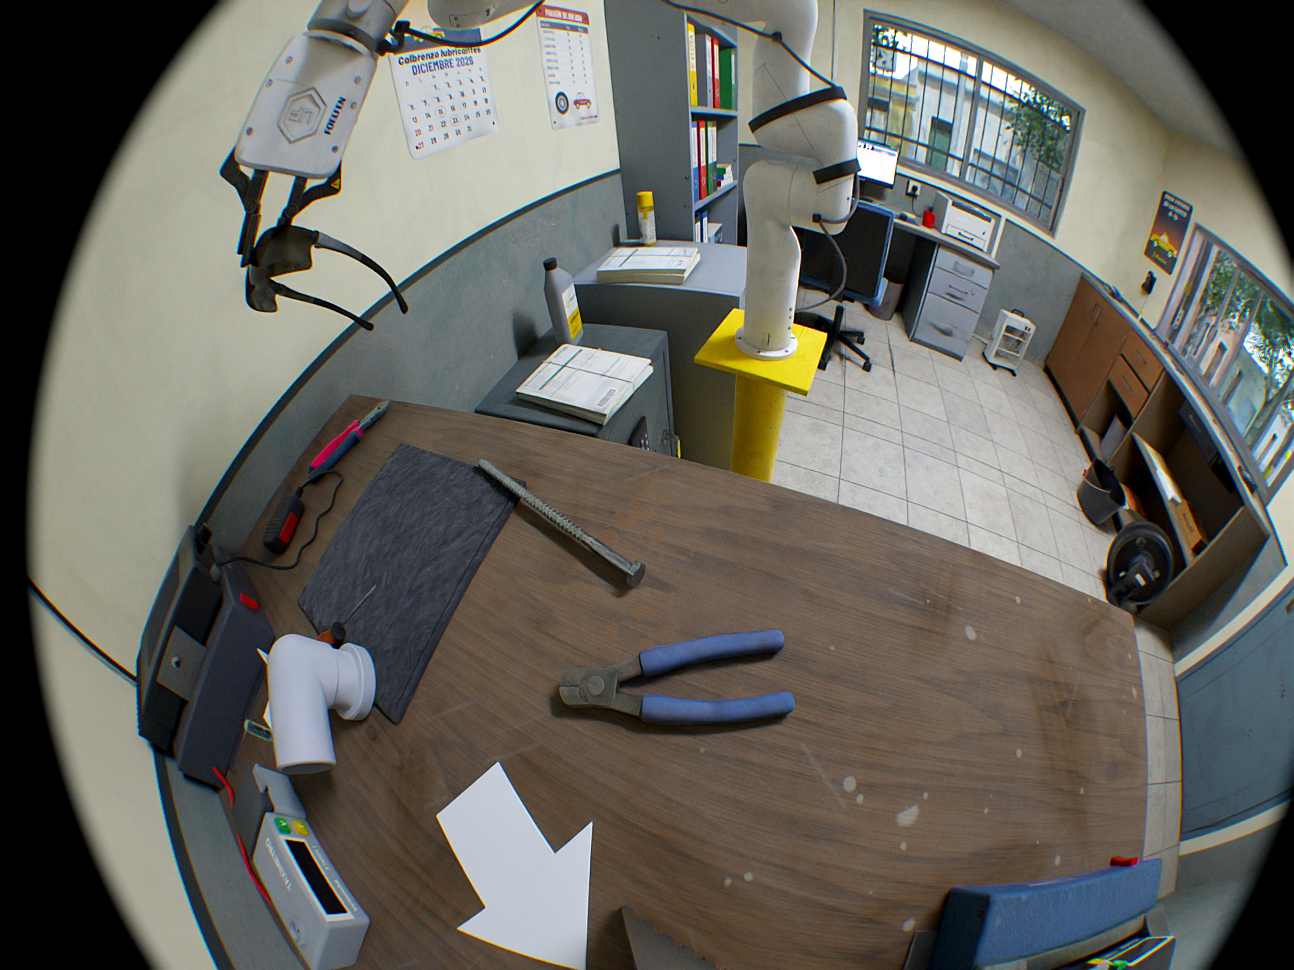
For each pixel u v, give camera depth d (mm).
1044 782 162
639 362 886
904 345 2135
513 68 515
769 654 249
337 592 282
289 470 431
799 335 688
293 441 428
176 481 192
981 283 1600
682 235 1294
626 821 195
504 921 152
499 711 232
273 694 134
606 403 804
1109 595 1020
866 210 1199
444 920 146
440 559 298
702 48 822
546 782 207
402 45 96
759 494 323
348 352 499
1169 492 787
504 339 933
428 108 399
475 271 747
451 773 206
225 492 298
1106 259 1141
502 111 573
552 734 225
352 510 342
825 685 234
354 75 82
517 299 927
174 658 113
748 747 217
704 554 294
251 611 227
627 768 213
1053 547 1241
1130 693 168
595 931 155
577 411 816
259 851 98
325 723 162
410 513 330
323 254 365
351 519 335
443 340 731
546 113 699
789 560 287
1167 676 707
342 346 481
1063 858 121
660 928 157
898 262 2237
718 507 318
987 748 190
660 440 1212
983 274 1553
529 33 474
